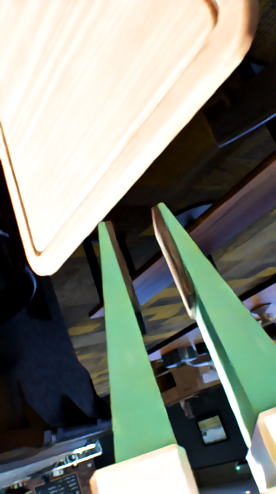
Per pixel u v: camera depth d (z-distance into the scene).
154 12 0.179
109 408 2.010
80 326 4.587
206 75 0.159
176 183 2.464
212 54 0.156
